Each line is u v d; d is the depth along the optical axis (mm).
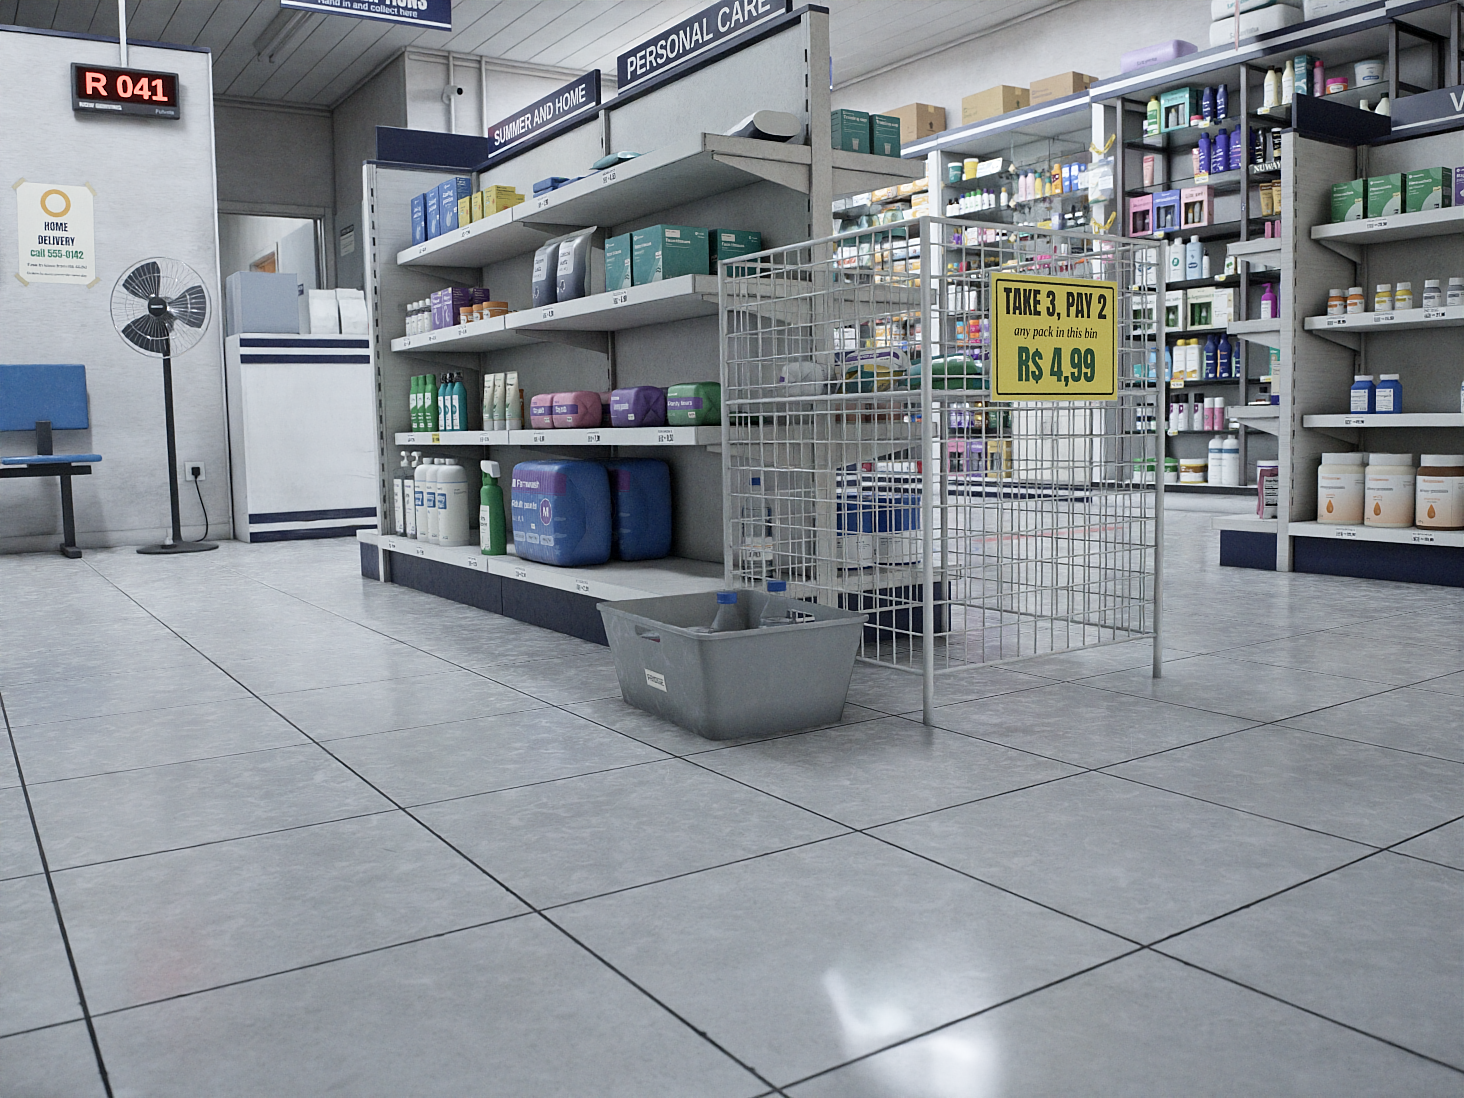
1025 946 1103
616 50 7900
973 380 2070
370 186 3776
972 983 1033
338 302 5614
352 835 1448
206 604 3466
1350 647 2464
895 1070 895
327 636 2879
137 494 5423
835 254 8539
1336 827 1392
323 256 9126
